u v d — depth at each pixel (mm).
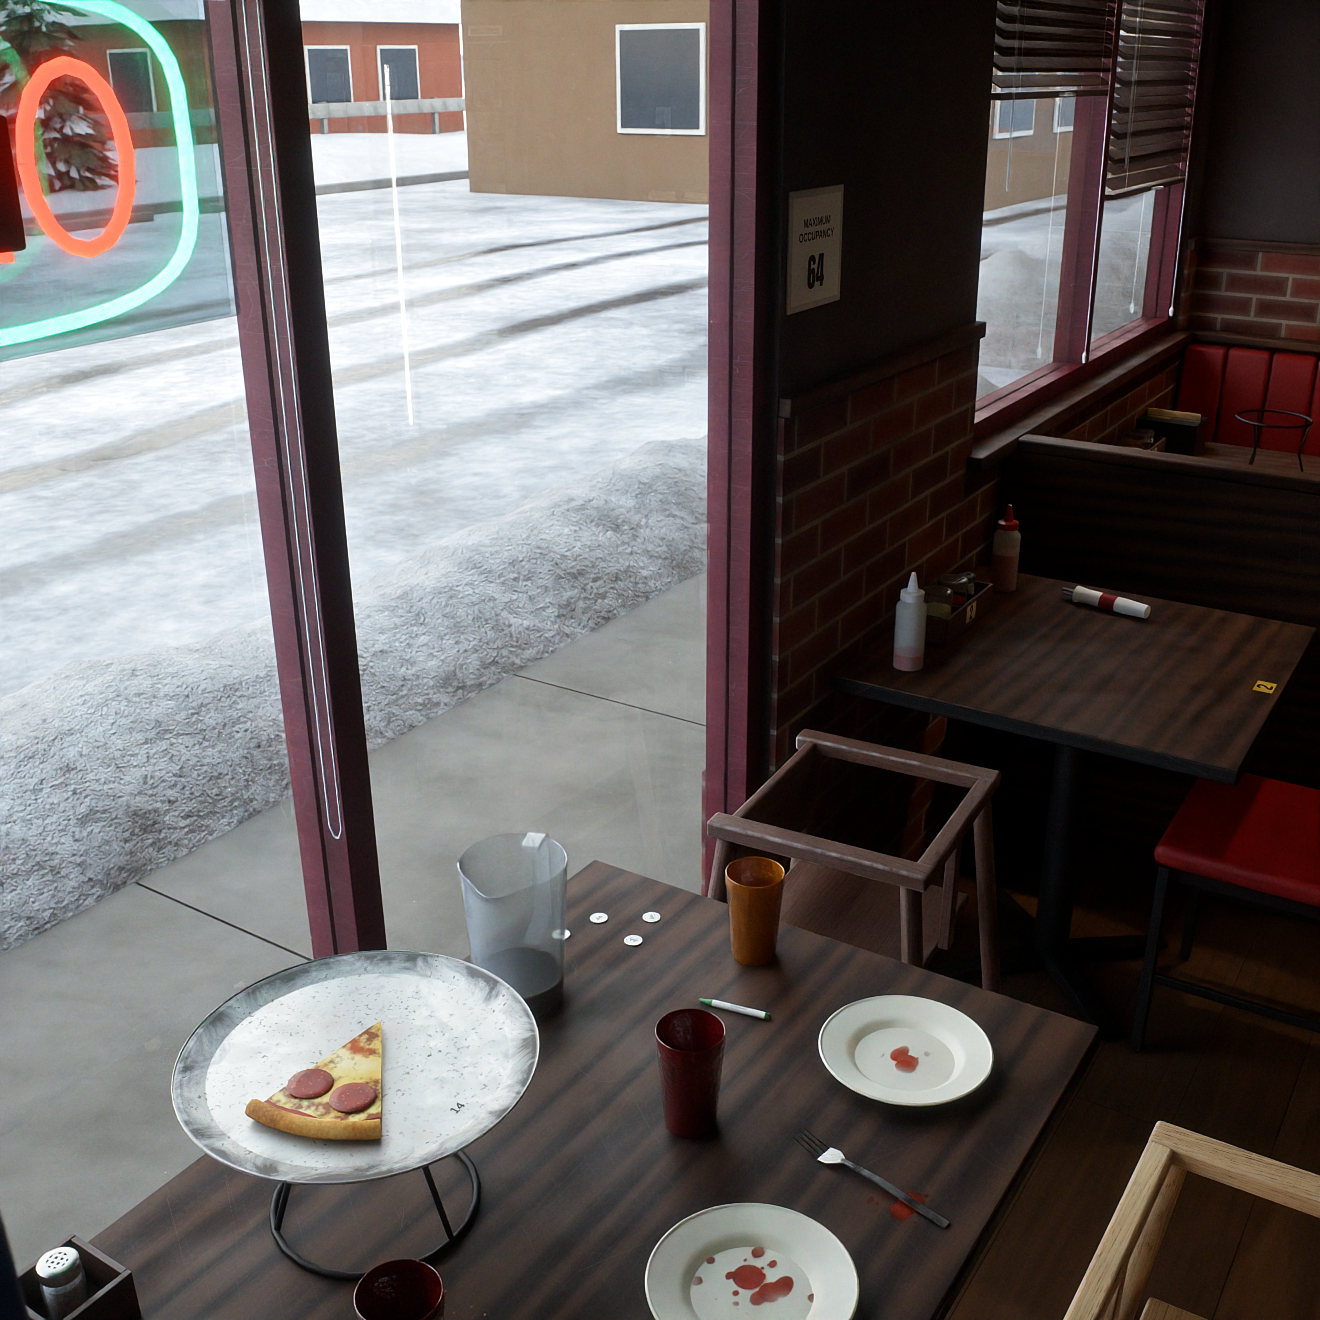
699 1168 1507
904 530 2991
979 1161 1512
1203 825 2725
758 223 2289
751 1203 1429
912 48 2591
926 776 2401
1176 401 4809
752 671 2599
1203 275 4727
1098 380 3987
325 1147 1281
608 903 1988
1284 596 3163
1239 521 3163
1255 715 2538
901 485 2928
